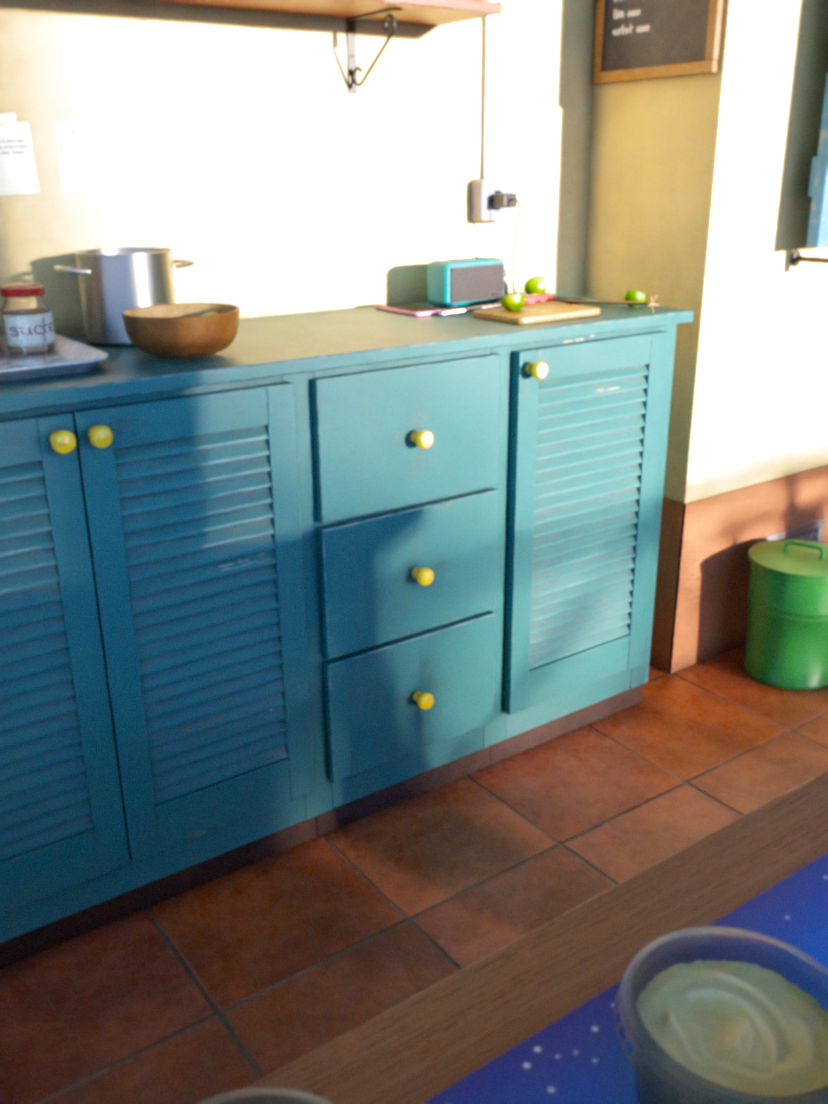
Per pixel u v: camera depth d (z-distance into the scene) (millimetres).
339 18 1849
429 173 2051
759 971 446
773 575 2254
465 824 1863
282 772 1698
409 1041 463
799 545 2309
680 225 2119
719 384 2221
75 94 1628
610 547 2028
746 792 1950
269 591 1584
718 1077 395
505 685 1979
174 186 1761
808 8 2049
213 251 1835
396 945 1574
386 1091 438
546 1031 466
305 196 1909
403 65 1950
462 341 1651
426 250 2099
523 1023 472
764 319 2248
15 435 1291
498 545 1870
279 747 1692
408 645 1784
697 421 2213
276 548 1566
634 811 1896
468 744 1975
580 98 2219
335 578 1650
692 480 2261
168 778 1577
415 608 1769
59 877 1508
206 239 1821
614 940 522
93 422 1344
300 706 1680
